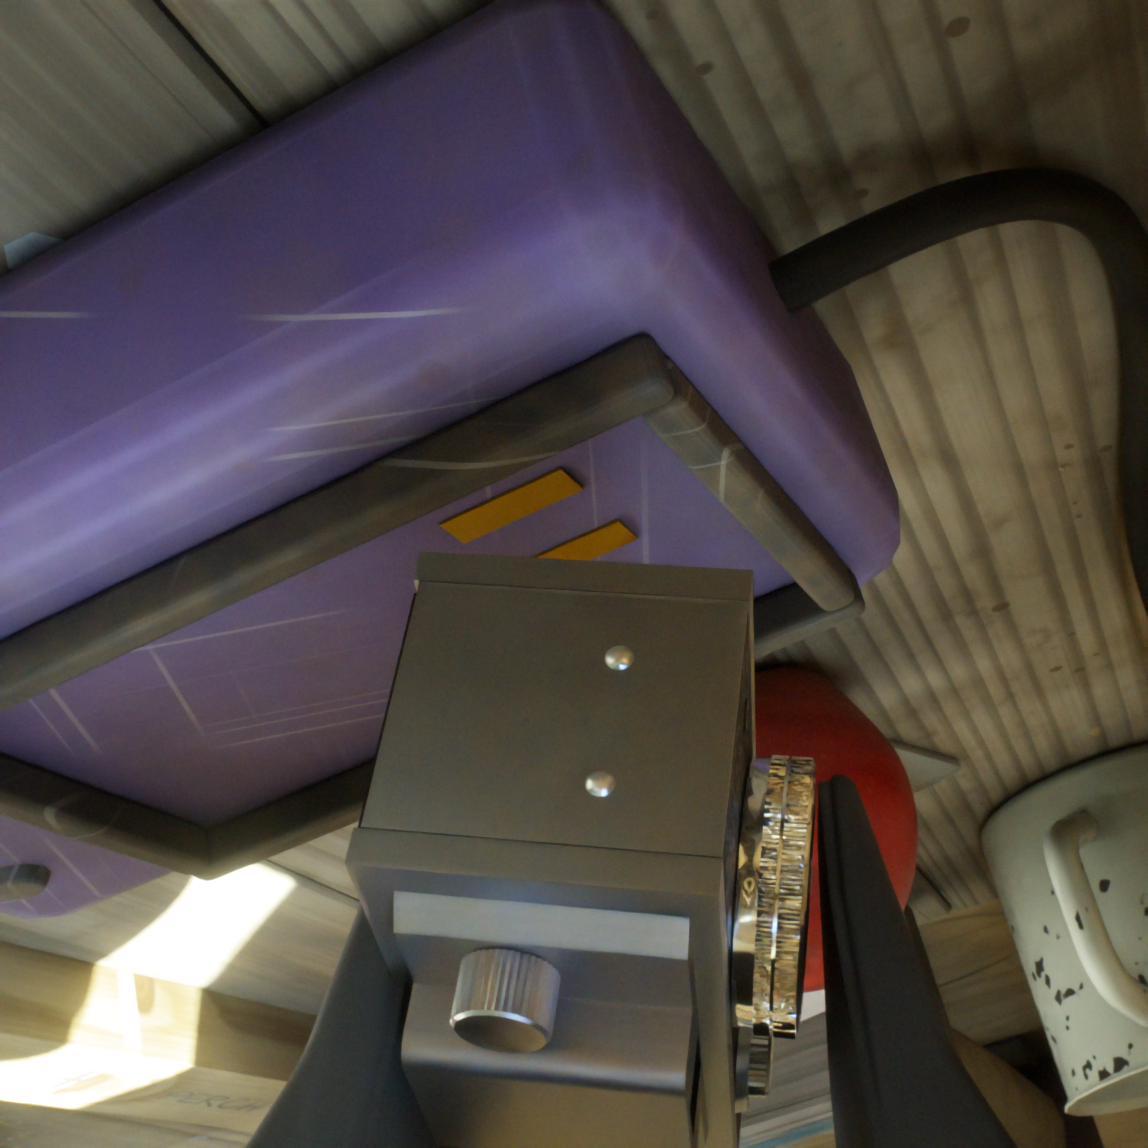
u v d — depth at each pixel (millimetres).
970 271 258
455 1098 134
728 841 127
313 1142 127
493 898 124
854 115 222
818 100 218
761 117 218
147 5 183
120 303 193
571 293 173
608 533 214
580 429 179
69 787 238
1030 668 404
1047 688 418
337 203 183
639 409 178
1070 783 468
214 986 474
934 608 362
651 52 204
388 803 125
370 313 178
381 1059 132
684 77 209
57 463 190
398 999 136
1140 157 243
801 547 214
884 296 259
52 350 195
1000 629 380
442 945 126
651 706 128
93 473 188
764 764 145
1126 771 463
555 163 173
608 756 126
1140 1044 440
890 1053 128
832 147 226
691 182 185
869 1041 129
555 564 136
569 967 126
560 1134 137
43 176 200
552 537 212
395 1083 134
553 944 124
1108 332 282
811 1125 521
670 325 181
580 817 123
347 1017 135
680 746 126
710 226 185
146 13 183
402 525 188
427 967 130
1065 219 230
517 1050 127
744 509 202
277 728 242
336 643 224
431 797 125
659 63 206
